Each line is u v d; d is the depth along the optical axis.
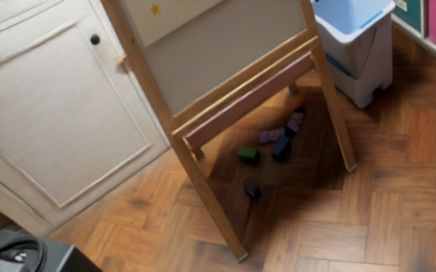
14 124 1.049
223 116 1.023
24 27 0.974
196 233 1.228
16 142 1.072
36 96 1.063
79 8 1.060
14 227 1.169
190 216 1.276
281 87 1.134
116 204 1.331
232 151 1.465
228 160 1.436
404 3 1.722
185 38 0.882
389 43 1.494
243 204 1.296
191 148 1.000
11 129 1.049
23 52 0.996
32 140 1.102
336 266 1.119
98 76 1.183
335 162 1.383
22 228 1.188
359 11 1.610
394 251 1.134
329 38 1.415
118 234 1.239
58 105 1.121
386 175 1.323
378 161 1.367
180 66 0.892
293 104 1.606
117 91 1.250
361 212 1.237
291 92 1.641
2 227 1.154
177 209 1.299
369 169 1.348
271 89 1.101
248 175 1.380
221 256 1.166
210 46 0.929
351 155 1.331
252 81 0.993
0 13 0.925
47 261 0.854
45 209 1.214
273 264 1.138
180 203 1.316
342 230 1.199
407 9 1.724
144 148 1.414
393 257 1.121
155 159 1.472
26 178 1.130
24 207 1.162
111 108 1.259
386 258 1.122
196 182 0.991
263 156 1.434
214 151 1.473
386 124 1.479
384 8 1.466
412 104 1.534
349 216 1.231
